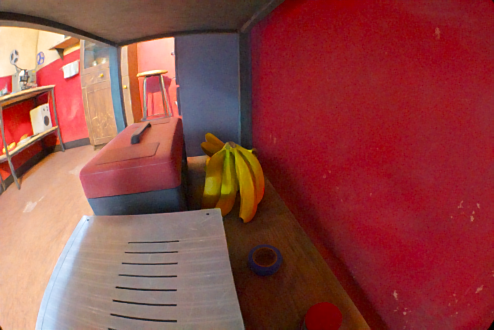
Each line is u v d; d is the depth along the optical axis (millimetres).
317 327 155
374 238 231
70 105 1430
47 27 128
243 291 248
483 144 59
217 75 734
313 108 376
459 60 66
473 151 74
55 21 141
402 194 182
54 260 360
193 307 134
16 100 717
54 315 63
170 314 123
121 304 119
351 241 287
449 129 105
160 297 139
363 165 256
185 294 146
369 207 245
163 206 312
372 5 153
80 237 187
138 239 208
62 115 1428
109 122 1426
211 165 427
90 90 1236
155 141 366
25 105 947
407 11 105
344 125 290
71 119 1497
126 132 462
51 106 1317
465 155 86
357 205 274
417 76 133
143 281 152
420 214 150
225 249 205
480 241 51
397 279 169
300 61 388
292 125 484
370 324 193
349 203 294
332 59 282
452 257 87
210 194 424
